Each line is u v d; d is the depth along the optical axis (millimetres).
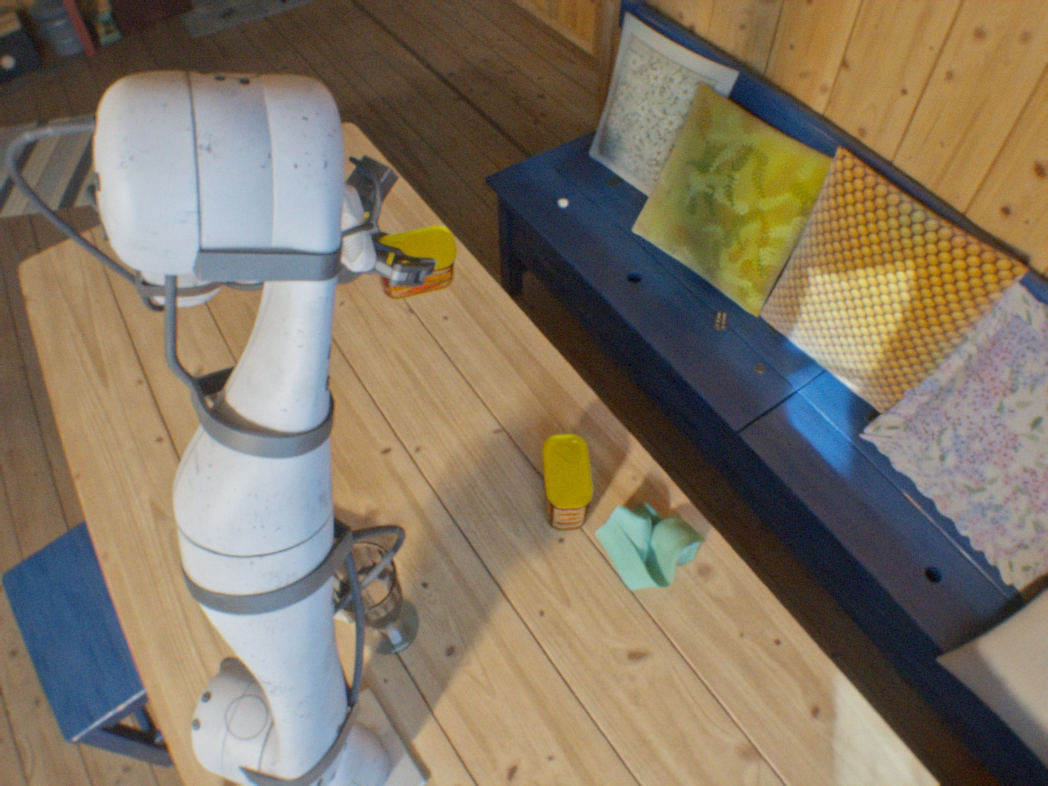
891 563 1211
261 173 286
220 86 285
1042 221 1100
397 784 737
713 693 811
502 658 832
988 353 1160
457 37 3068
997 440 1135
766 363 1467
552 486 879
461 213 2382
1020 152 1078
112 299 1160
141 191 265
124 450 989
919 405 1274
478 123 2683
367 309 1148
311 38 3077
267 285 366
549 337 2075
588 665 828
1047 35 950
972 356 1194
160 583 875
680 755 768
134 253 283
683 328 1519
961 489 1200
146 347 1099
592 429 1021
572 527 918
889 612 1279
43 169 2542
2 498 1739
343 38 3071
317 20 3176
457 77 2873
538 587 885
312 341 341
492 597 876
